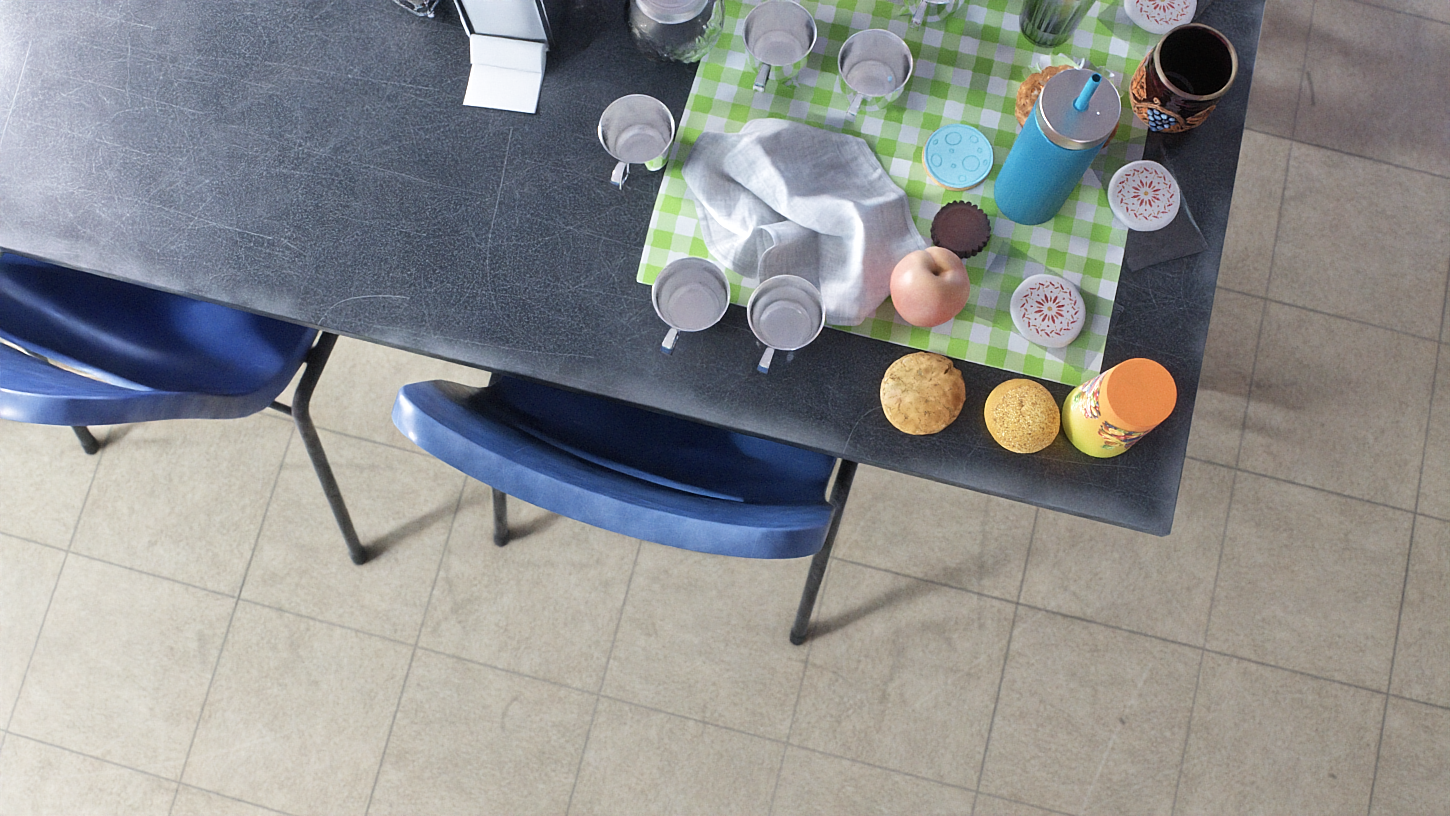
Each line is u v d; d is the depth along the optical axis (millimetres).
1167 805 1857
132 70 1305
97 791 1864
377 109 1294
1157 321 1244
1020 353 1237
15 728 1883
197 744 1879
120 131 1291
